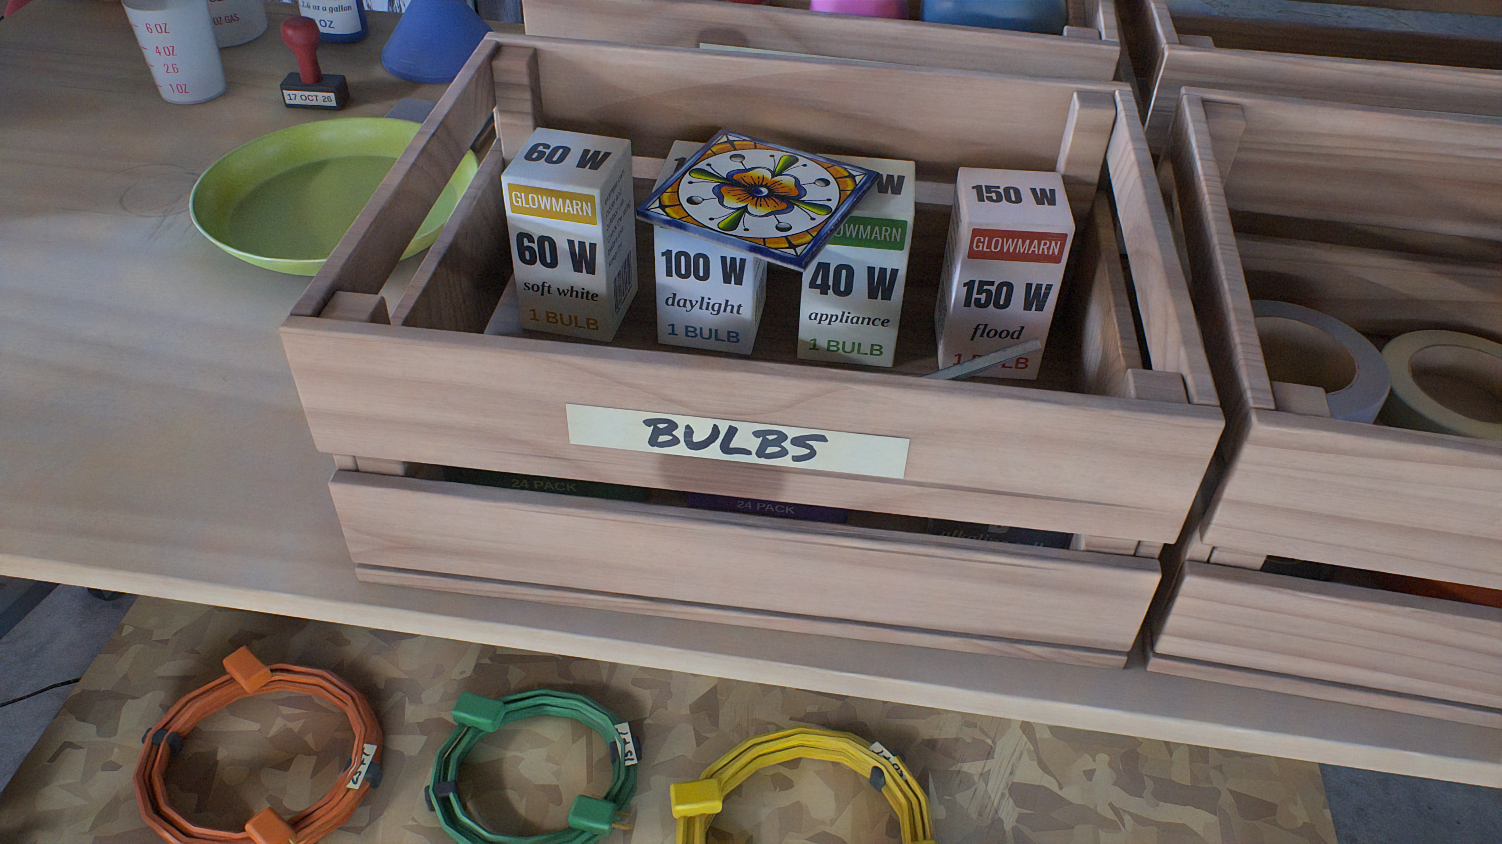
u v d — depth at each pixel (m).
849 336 0.714
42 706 1.430
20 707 1.428
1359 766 0.554
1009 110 0.696
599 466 0.519
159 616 1.329
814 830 1.153
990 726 1.249
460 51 1.028
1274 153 0.691
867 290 0.689
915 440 0.485
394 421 0.516
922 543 0.532
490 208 0.722
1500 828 1.360
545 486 0.633
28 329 0.751
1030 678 0.567
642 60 0.704
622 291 0.745
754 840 1.144
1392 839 1.345
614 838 1.141
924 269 0.781
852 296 0.694
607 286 0.709
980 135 0.710
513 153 0.732
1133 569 0.524
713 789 1.132
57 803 1.153
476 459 0.526
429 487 0.551
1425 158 0.676
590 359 0.478
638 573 0.567
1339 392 0.650
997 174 0.686
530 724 1.235
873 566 0.542
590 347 0.483
